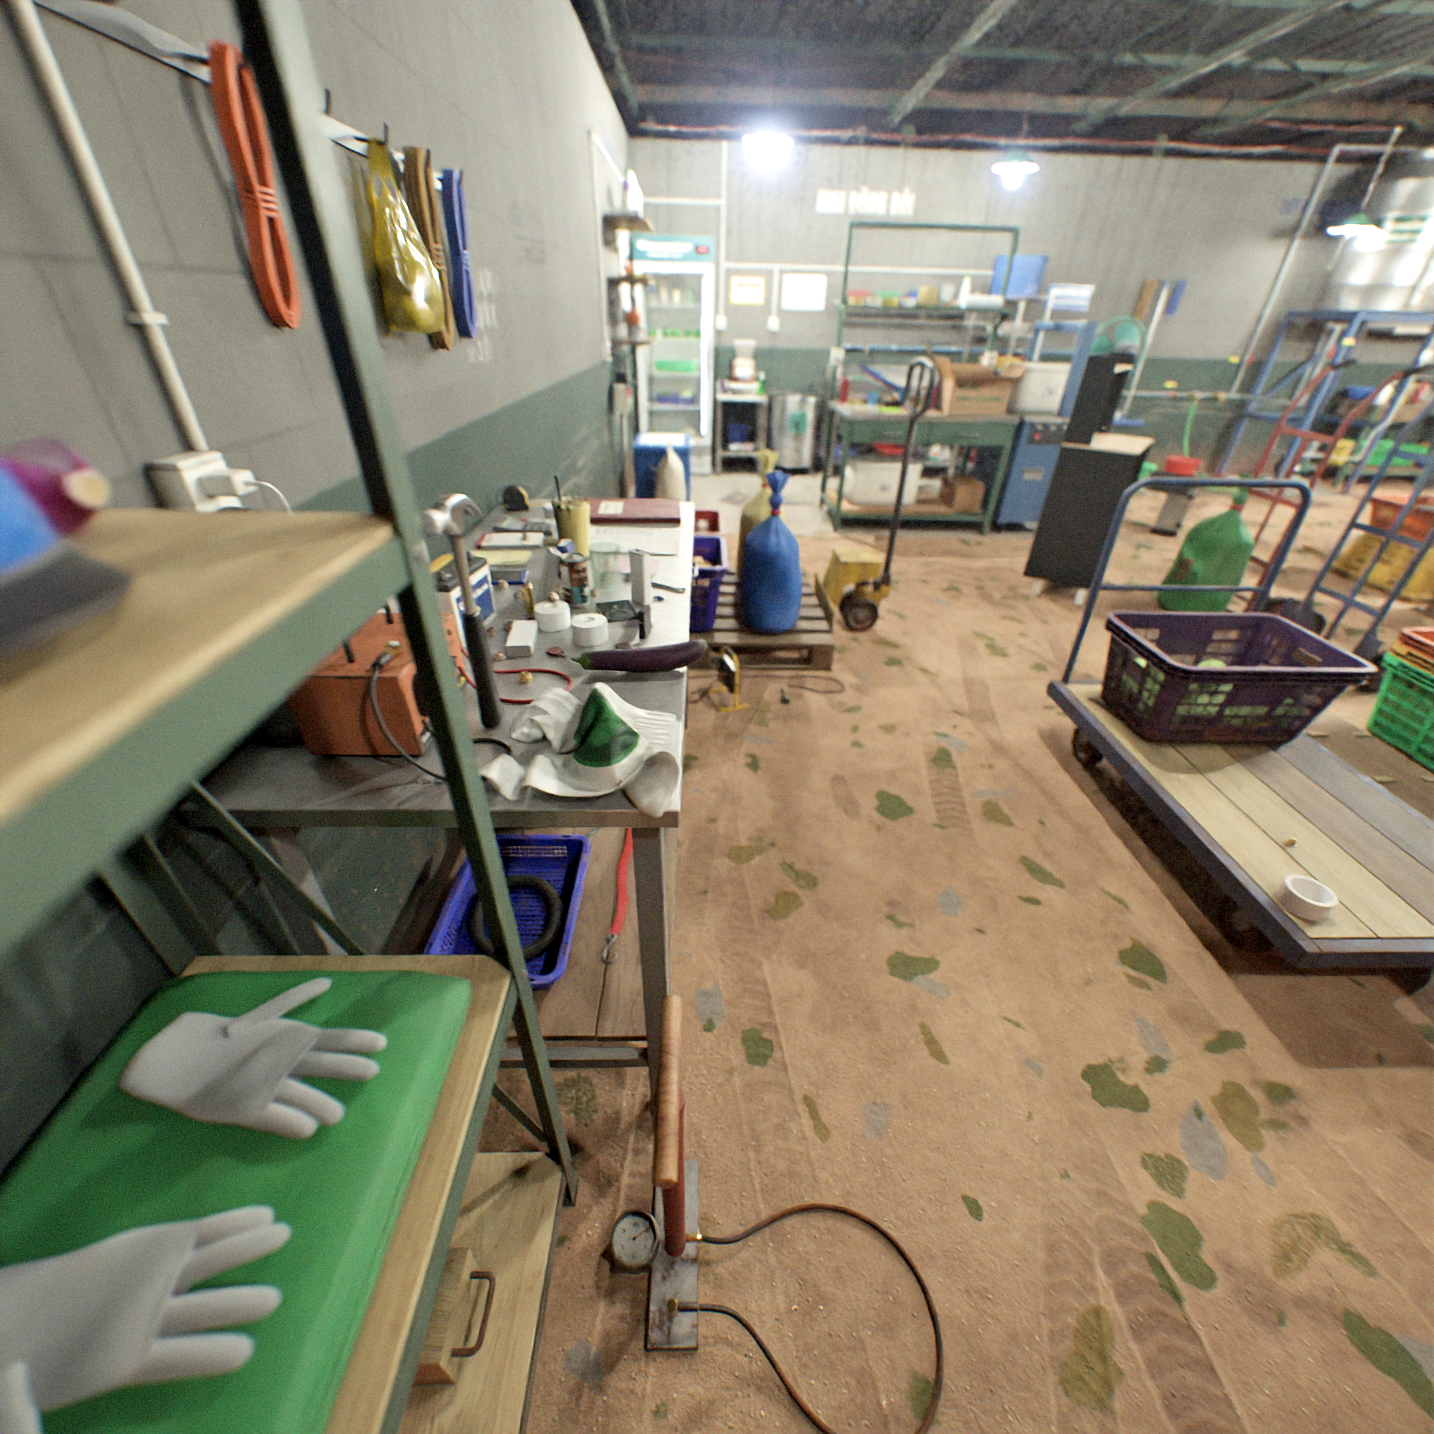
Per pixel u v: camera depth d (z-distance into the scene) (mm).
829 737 2402
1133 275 5857
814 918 1678
